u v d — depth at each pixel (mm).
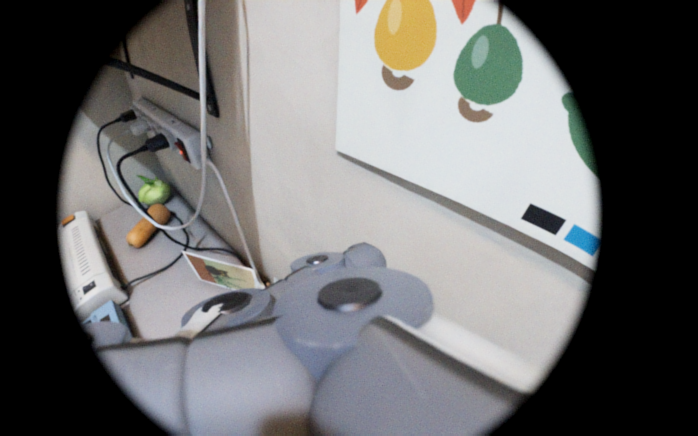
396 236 175
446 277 162
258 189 297
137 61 398
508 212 106
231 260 539
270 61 169
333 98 150
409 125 122
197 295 471
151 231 563
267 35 157
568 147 78
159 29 267
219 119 273
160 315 433
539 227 99
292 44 148
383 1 98
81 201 575
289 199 256
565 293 107
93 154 554
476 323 163
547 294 115
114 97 534
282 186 252
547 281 112
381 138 137
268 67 174
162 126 364
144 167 686
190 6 188
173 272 508
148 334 403
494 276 135
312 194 221
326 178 196
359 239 208
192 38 213
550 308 117
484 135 100
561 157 82
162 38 273
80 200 571
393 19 100
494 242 125
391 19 101
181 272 509
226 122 265
